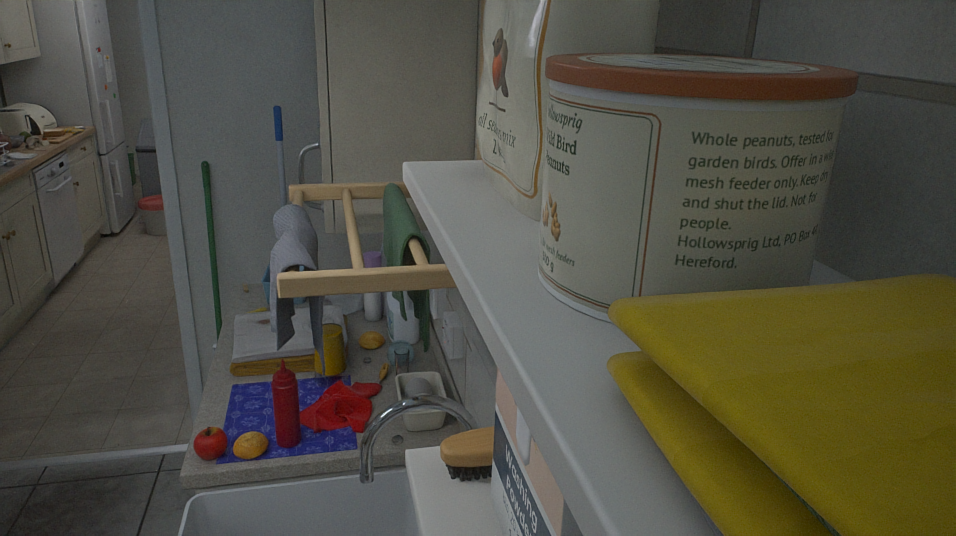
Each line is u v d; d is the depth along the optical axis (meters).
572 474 0.229
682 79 0.280
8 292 3.707
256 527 1.470
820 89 0.284
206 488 1.444
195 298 2.693
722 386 0.196
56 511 2.565
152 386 3.411
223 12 2.370
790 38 0.441
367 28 1.238
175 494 2.672
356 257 0.872
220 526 1.450
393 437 1.549
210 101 2.459
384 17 1.238
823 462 0.164
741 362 0.209
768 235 0.305
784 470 0.167
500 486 0.656
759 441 0.176
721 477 0.194
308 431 1.571
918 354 0.216
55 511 2.564
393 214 1.066
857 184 0.391
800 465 0.165
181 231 2.578
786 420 0.180
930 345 0.222
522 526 0.584
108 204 5.415
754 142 0.287
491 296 0.359
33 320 4.067
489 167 0.578
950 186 0.333
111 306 4.281
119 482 2.729
